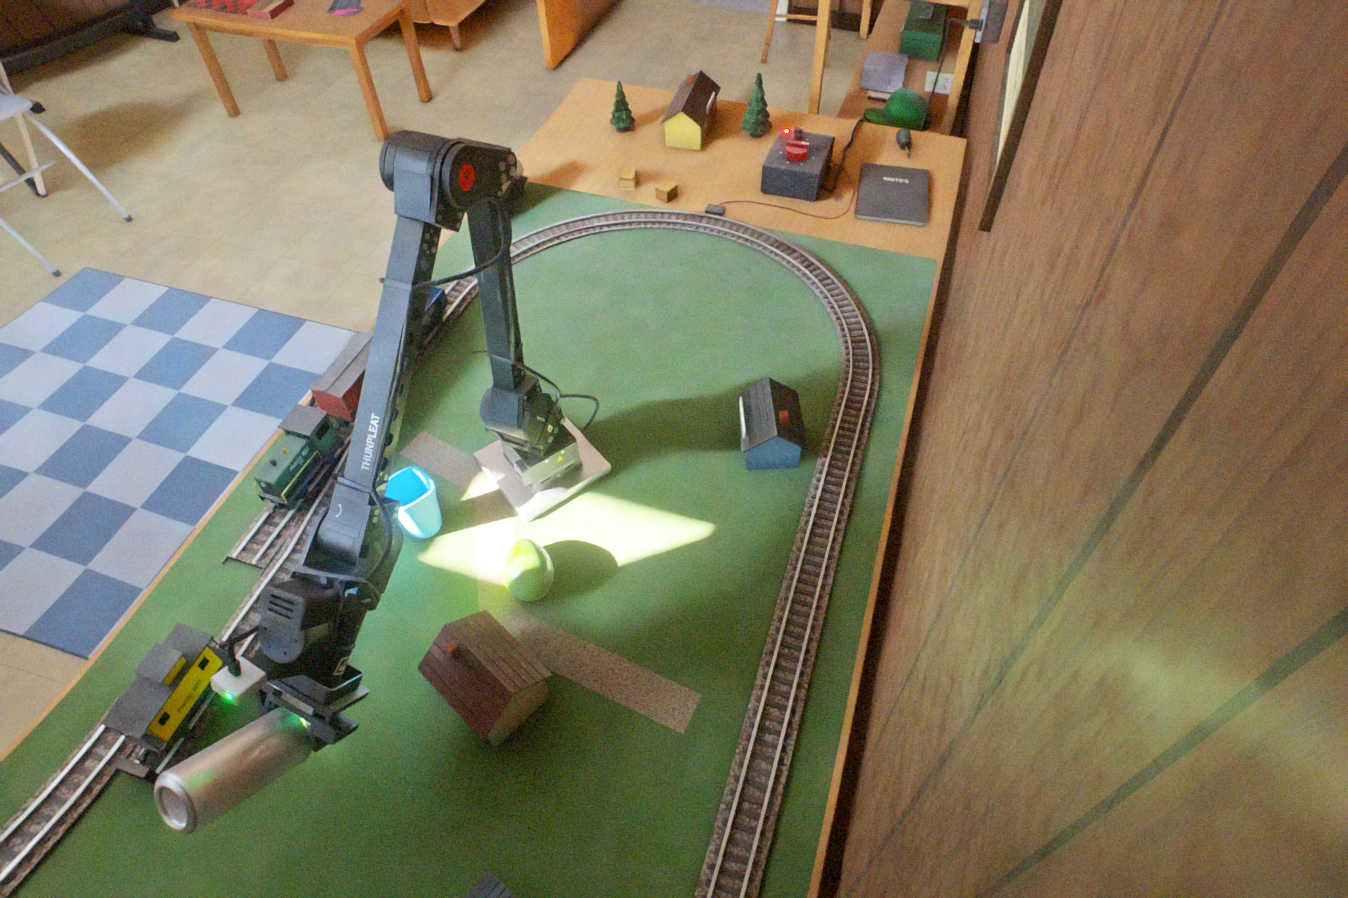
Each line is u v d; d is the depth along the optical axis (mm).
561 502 1237
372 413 827
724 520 1216
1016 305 631
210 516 1220
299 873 902
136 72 3808
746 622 1107
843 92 3641
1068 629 301
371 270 2807
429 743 1001
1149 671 218
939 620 631
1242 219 225
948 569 648
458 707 965
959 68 2737
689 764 985
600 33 4029
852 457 1290
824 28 2779
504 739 1003
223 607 1120
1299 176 196
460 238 1670
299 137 3390
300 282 2765
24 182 3178
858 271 1605
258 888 891
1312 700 142
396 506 861
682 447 1309
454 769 981
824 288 1552
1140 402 281
